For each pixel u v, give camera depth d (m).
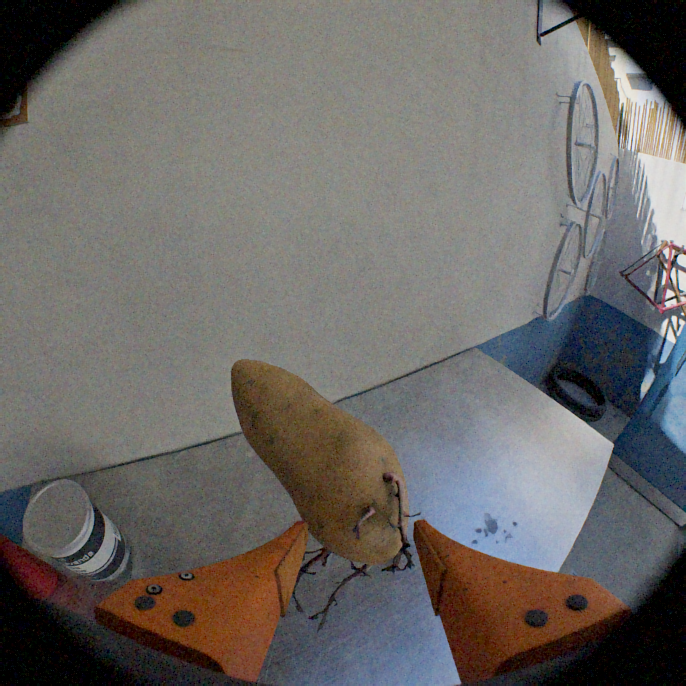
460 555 0.060
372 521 0.095
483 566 0.050
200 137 0.264
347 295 0.510
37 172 0.163
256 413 0.119
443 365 0.768
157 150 0.243
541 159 0.666
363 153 0.390
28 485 0.278
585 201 0.887
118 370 0.337
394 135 0.397
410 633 0.221
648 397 1.049
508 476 0.447
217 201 0.320
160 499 0.353
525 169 0.638
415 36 0.300
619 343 1.799
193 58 0.198
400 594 0.273
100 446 0.358
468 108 0.436
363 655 0.197
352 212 0.435
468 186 0.544
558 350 2.073
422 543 0.079
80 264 0.248
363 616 0.245
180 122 0.239
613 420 1.720
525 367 1.486
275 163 0.333
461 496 0.417
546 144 0.649
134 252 0.288
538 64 0.459
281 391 0.124
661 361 1.427
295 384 0.130
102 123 0.185
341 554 0.099
